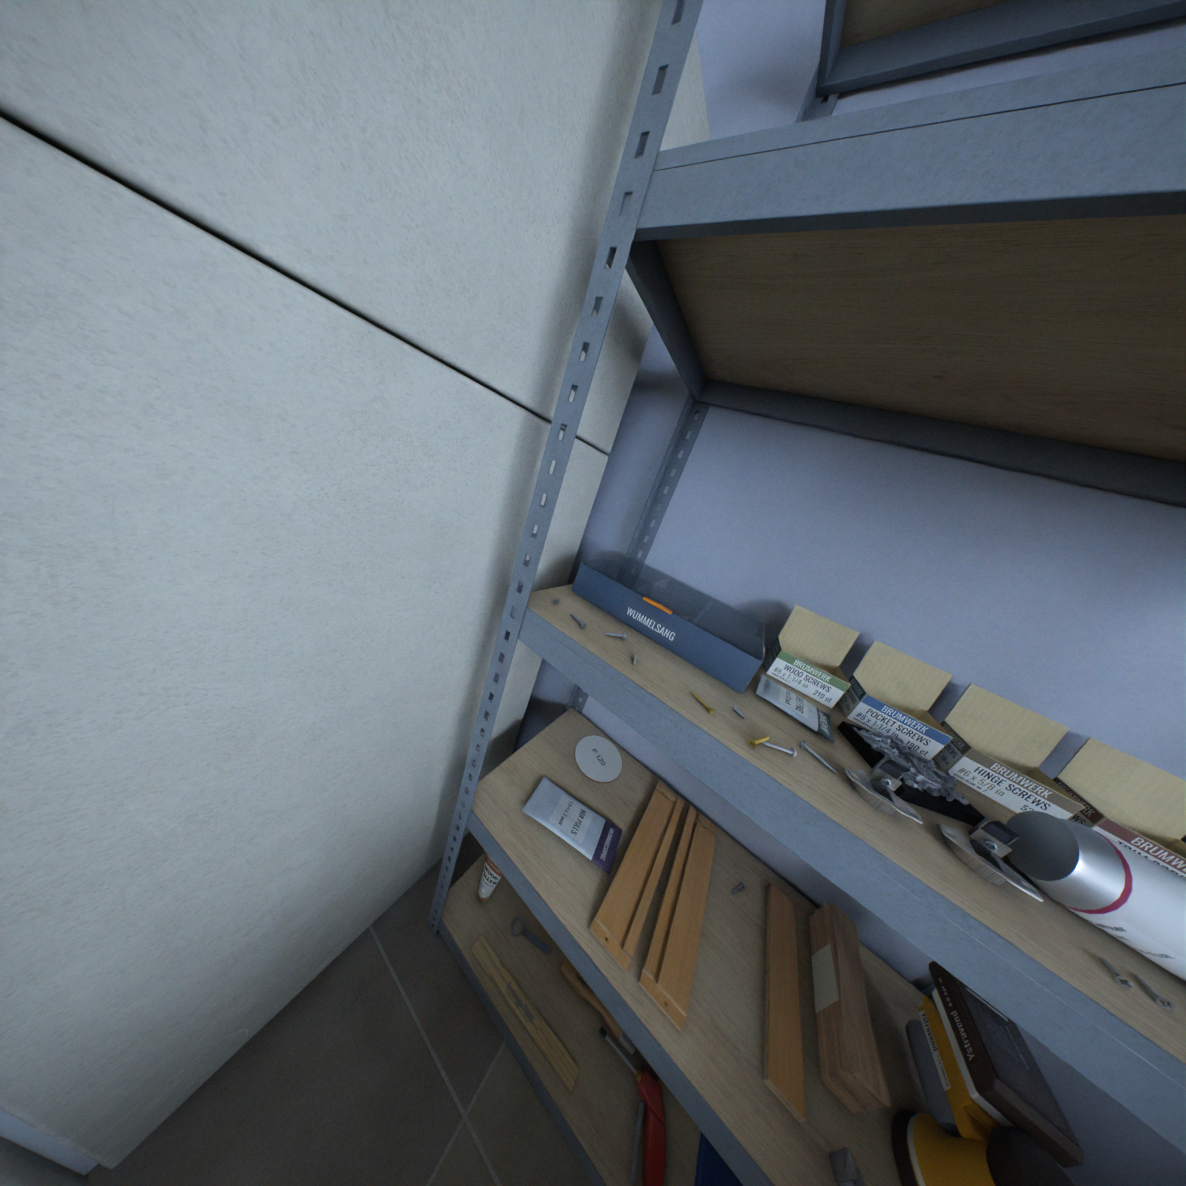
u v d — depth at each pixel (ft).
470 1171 1.514
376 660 1.159
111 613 0.598
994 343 0.833
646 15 0.872
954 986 1.232
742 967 1.427
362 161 0.592
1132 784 1.035
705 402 1.745
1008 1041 1.111
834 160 0.561
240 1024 1.452
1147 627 1.086
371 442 0.828
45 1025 0.809
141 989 0.982
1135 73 0.393
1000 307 0.734
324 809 1.278
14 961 0.703
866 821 0.753
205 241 0.500
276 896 1.277
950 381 1.032
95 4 0.366
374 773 1.428
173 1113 1.396
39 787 0.619
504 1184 1.514
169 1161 1.310
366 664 1.131
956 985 1.236
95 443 0.503
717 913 1.600
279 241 0.559
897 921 0.671
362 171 0.598
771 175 0.613
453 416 0.975
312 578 0.861
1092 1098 1.310
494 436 1.131
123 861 0.792
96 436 0.501
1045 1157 0.900
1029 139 0.445
